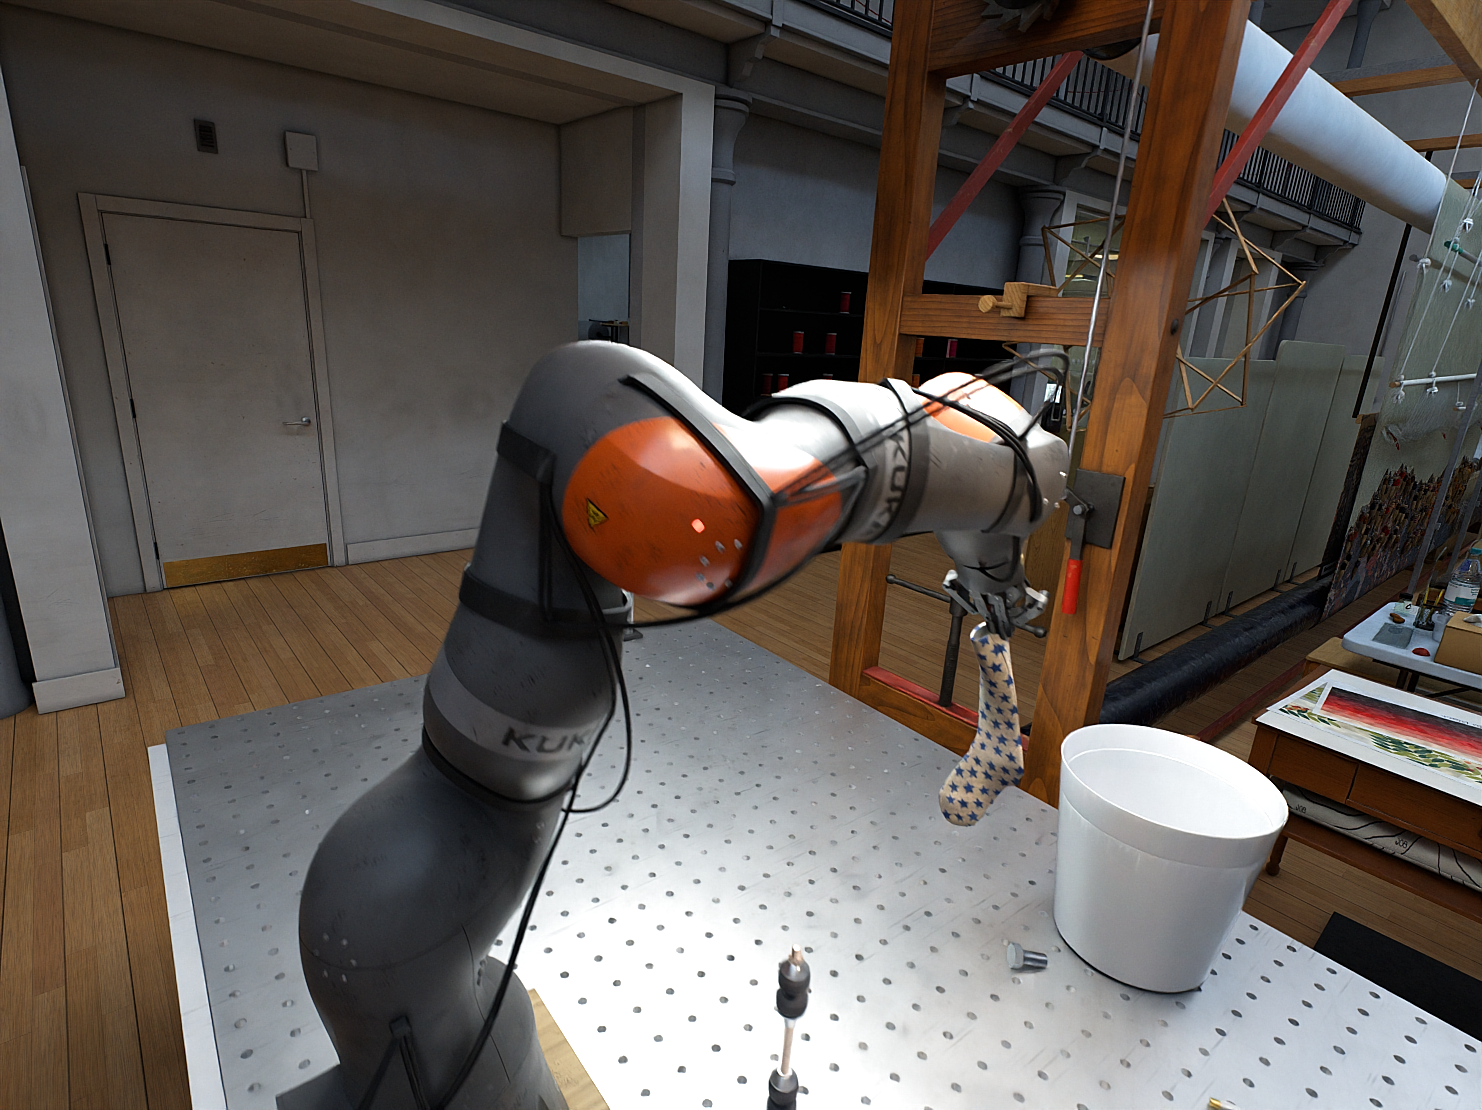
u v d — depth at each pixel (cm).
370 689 178.1
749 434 50.1
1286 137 225.5
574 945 110.0
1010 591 90.9
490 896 64.2
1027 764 174.3
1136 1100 92.5
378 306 495.2
